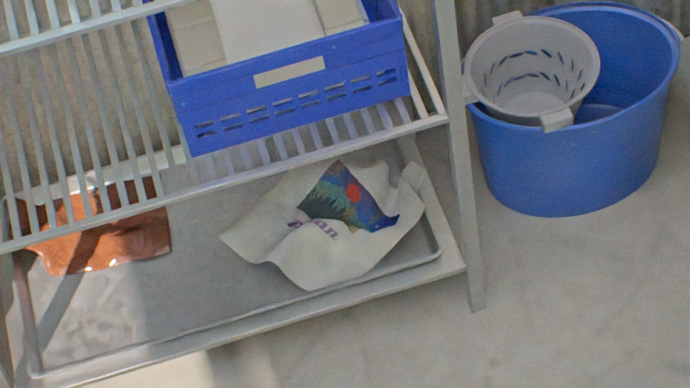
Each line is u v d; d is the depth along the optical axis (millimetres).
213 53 2271
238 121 2219
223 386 2596
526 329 2588
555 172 2609
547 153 2567
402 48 2197
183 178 2715
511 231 2718
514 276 2658
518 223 2727
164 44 2395
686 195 2717
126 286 2584
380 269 2539
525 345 2569
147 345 2474
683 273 2617
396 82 2247
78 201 2706
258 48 2256
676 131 2809
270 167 2221
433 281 2673
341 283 2496
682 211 2697
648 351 2532
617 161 2621
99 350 2511
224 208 2661
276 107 2219
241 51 2256
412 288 2670
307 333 2640
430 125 2238
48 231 2200
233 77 2145
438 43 2126
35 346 2527
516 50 2657
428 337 2604
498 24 2629
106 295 2578
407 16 2693
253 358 2623
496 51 2642
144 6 1937
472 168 2817
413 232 2577
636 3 2825
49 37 1924
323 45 2145
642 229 2684
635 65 2729
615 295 2607
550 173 2613
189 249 2615
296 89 2199
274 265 2571
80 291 2590
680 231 2671
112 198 2693
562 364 2538
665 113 2839
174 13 2334
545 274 2652
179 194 2212
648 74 2717
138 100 2337
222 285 2560
